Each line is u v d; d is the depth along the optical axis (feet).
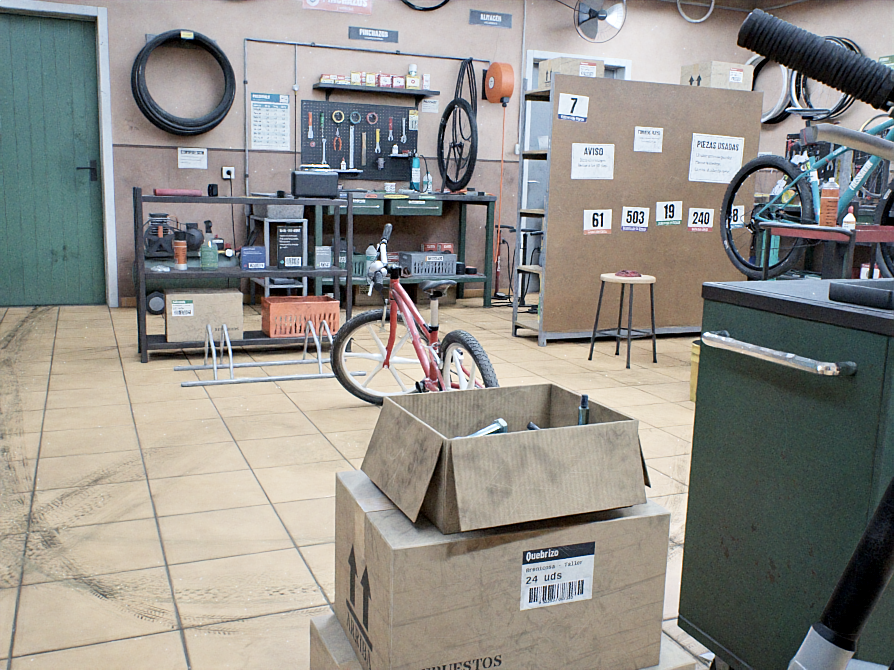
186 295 15.122
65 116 20.426
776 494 4.762
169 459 9.941
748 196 18.977
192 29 20.711
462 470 3.598
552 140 16.843
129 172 20.710
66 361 14.903
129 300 21.188
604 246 17.734
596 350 17.349
